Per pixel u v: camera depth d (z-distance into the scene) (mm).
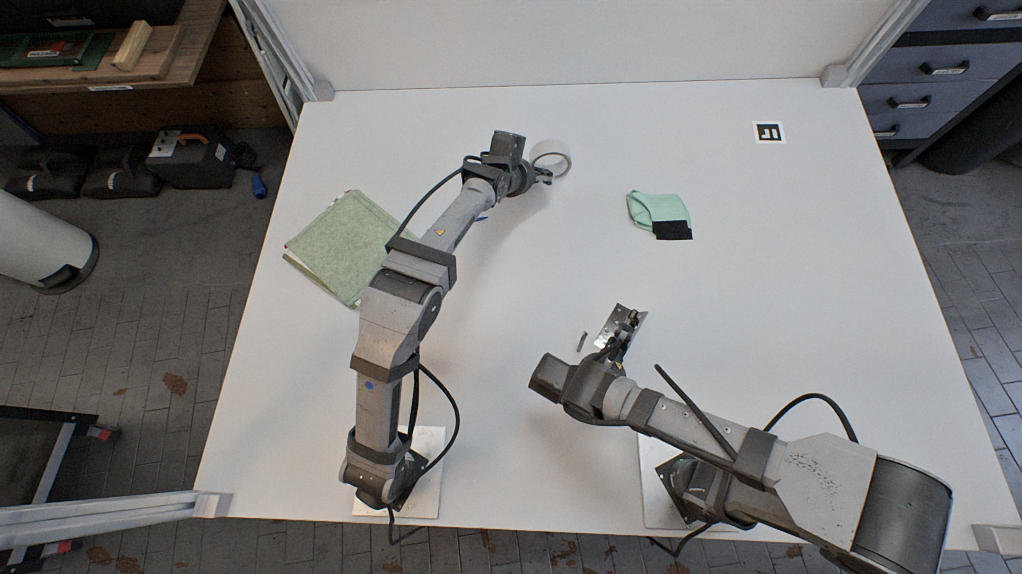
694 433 401
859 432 725
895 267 834
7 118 2089
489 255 902
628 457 733
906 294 812
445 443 761
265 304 891
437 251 545
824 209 893
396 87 1103
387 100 1095
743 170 944
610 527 694
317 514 729
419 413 784
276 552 1431
